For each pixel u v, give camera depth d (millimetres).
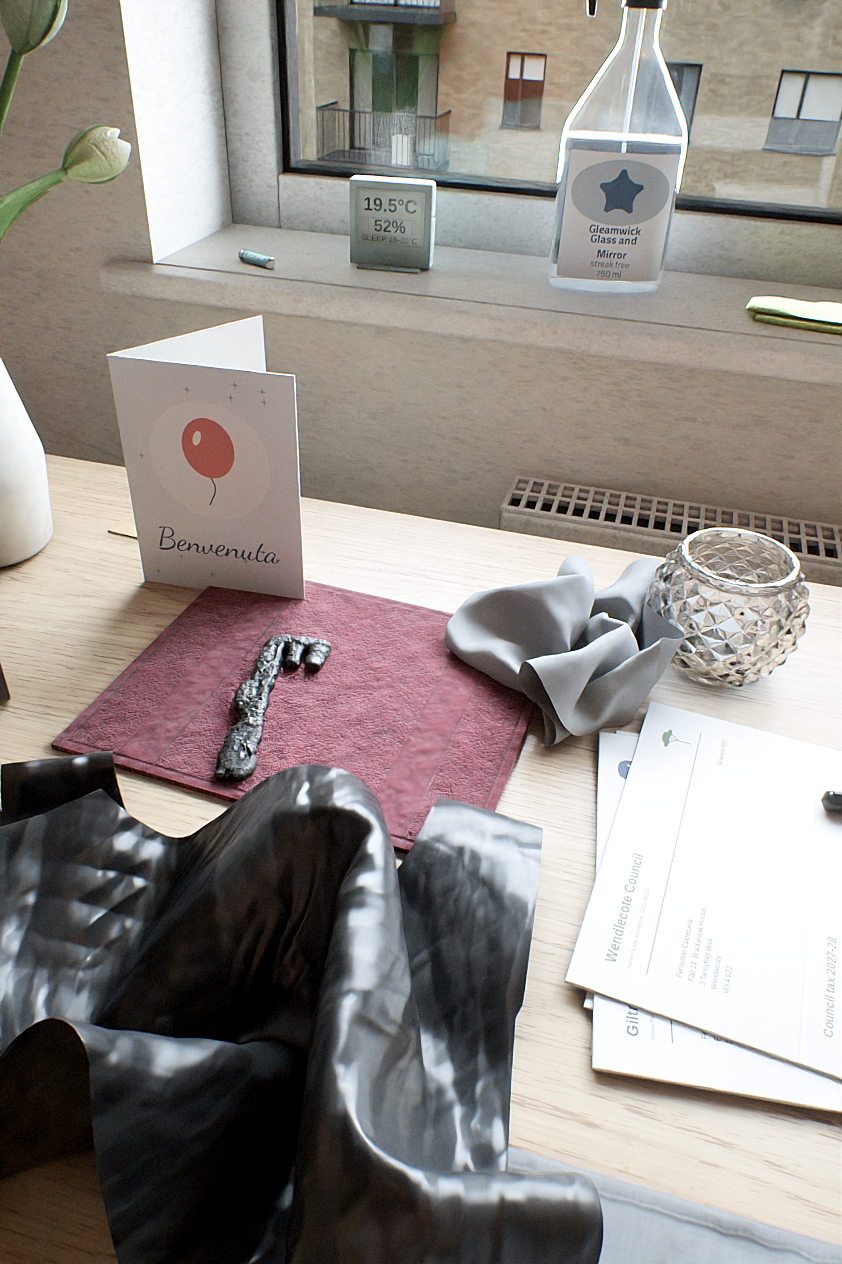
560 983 419
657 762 528
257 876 394
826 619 663
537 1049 394
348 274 863
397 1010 341
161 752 524
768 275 893
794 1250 334
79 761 482
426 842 446
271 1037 389
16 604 641
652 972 418
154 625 627
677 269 912
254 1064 338
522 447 878
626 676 540
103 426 993
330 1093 294
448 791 508
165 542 647
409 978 358
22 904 401
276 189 972
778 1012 404
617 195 786
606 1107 375
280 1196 340
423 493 935
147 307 900
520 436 873
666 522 801
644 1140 365
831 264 874
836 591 693
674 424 827
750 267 894
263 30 891
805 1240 337
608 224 800
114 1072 286
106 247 877
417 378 867
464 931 417
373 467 934
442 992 402
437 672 591
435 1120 357
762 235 875
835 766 531
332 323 859
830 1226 342
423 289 834
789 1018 402
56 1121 326
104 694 562
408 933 420
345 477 949
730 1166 358
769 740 547
